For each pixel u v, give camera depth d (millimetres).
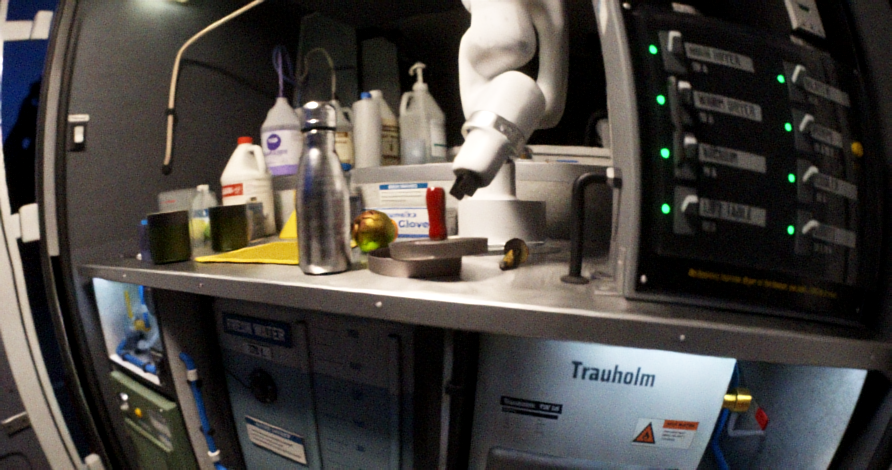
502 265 432
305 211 424
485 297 324
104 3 599
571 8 1064
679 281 262
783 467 255
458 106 3057
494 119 381
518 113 378
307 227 428
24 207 667
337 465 623
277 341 605
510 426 417
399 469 549
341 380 564
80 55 618
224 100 1122
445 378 396
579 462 378
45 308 5944
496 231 569
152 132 921
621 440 351
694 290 255
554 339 287
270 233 1020
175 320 681
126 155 867
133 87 808
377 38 1229
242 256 613
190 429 723
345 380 560
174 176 1041
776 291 203
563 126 3549
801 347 163
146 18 741
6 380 629
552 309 283
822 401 201
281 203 1119
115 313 885
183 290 518
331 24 1265
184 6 831
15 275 655
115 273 640
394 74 1246
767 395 358
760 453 335
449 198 872
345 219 440
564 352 366
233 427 746
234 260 573
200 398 709
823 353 146
